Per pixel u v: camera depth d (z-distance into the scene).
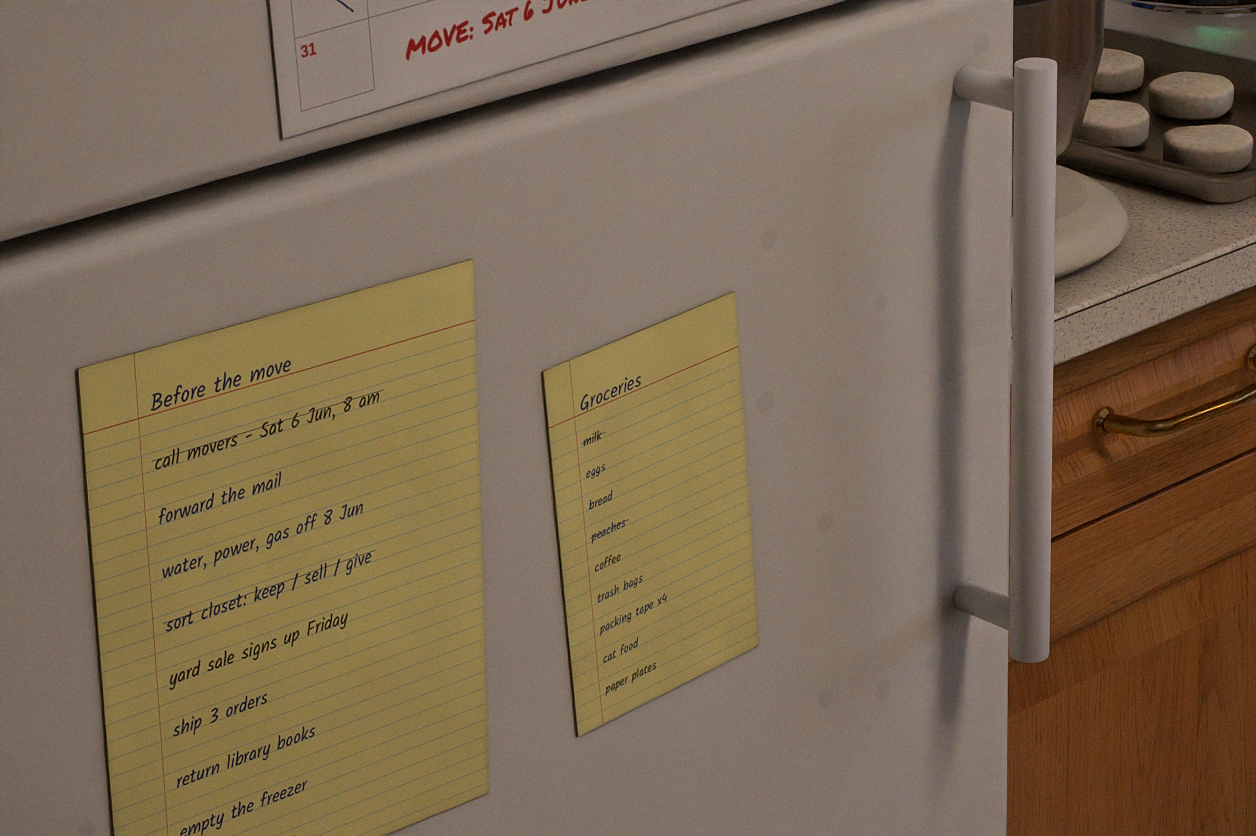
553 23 1.511
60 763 1.437
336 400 1.484
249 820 1.517
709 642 1.696
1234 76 2.456
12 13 1.319
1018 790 2.213
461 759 1.599
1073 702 2.228
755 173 1.628
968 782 1.878
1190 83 2.399
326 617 1.515
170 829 1.487
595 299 1.578
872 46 1.660
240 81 1.403
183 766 1.482
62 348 1.378
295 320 1.456
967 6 1.701
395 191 1.477
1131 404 2.182
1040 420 1.736
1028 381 1.728
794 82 1.630
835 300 1.693
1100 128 2.321
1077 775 2.254
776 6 1.607
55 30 1.334
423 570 1.548
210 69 1.391
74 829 1.452
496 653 1.597
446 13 1.467
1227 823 2.395
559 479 1.592
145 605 1.443
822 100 1.647
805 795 1.784
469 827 1.617
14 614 1.399
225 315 1.431
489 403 1.550
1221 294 2.152
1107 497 2.190
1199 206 2.219
